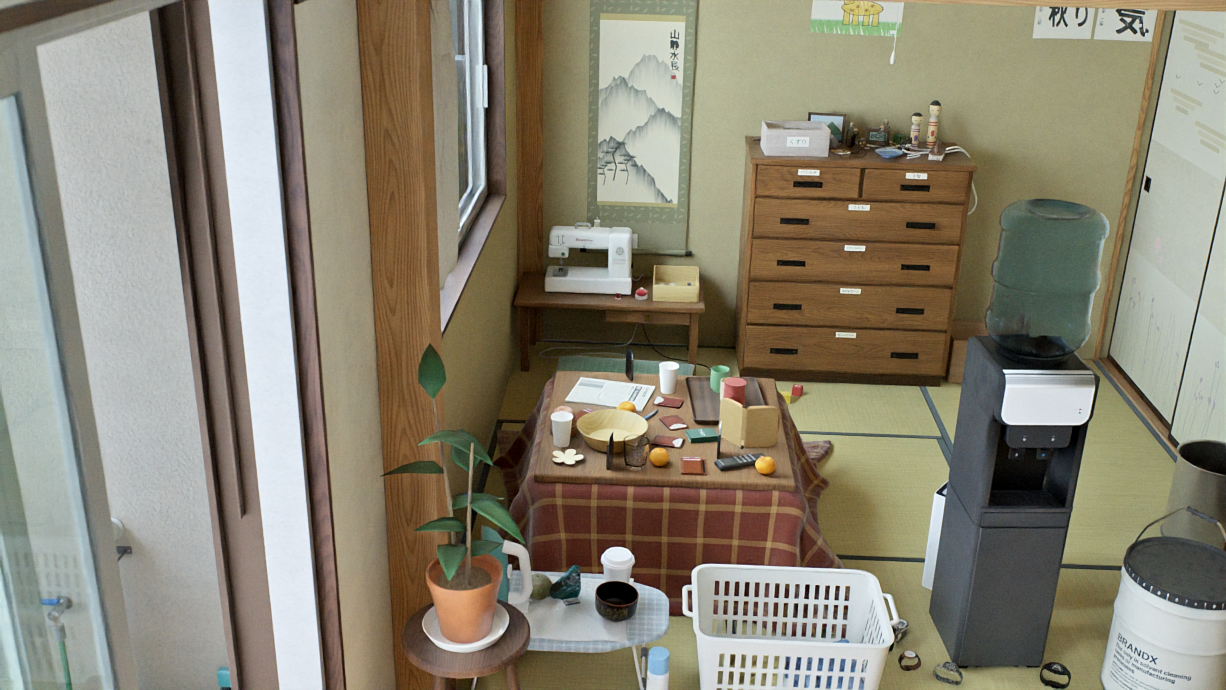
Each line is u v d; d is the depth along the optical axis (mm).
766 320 5243
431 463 2656
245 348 2201
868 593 3518
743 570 3535
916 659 3566
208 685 3126
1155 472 4681
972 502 3366
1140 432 5001
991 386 3223
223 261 2218
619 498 3717
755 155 5017
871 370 5315
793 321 5240
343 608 2522
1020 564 3387
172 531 2950
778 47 5207
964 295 5609
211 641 3072
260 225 2109
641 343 5755
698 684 3436
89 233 2662
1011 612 3449
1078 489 4541
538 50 5237
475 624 2687
